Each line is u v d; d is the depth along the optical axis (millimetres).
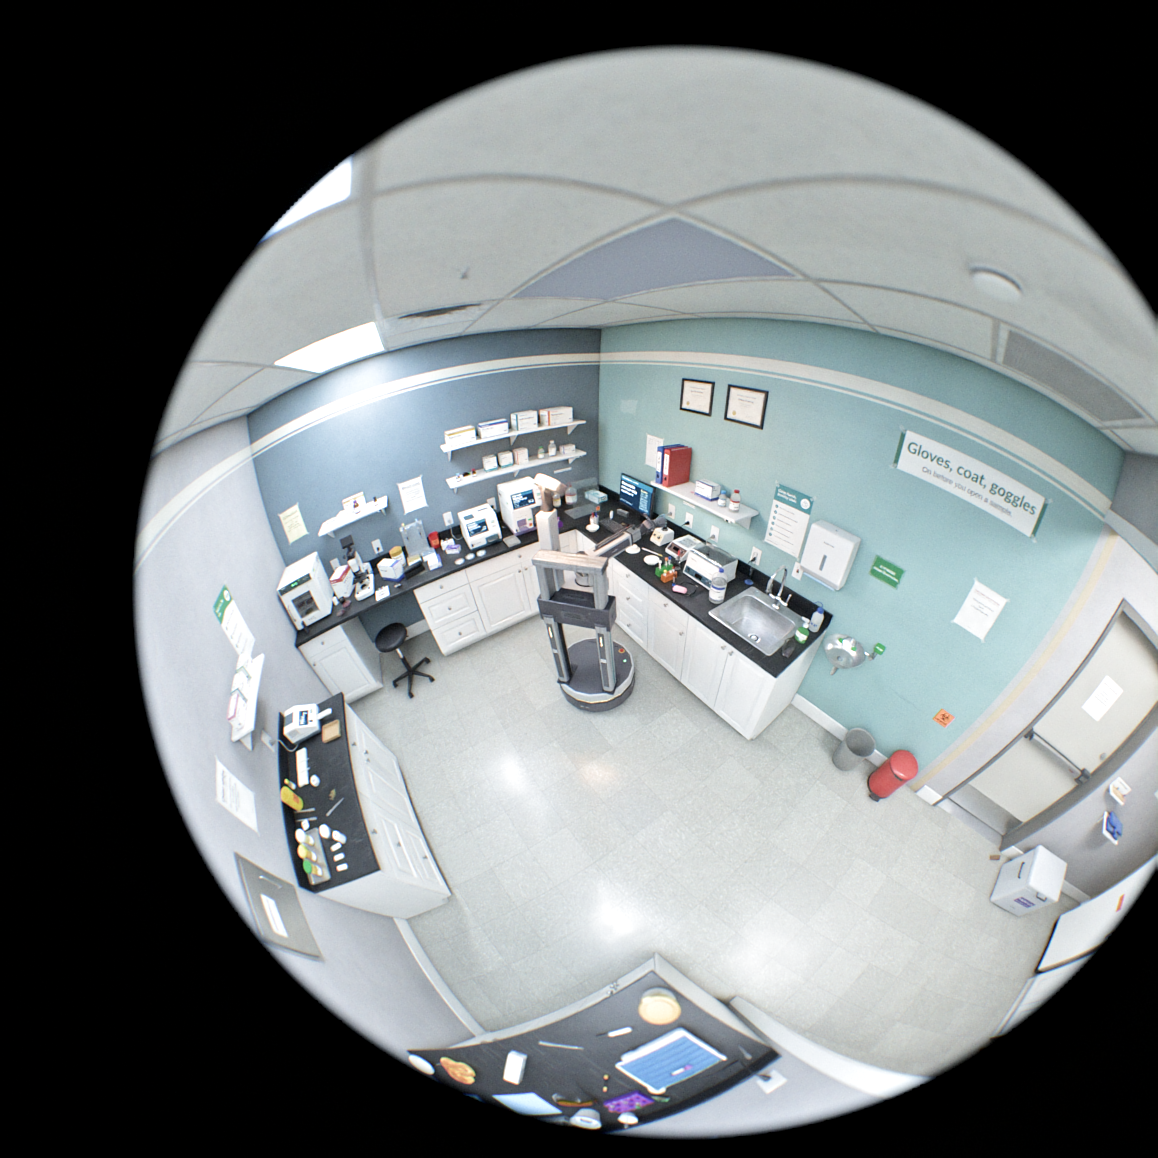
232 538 708
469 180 152
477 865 1415
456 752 2034
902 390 1292
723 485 2446
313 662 1609
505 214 319
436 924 969
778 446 1988
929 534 1495
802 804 2011
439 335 1585
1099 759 784
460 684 2533
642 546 2819
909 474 1462
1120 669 707
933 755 1819
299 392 1048
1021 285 199
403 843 1073
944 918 1074
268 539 1239
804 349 1565
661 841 1779
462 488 2638
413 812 1470
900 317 832
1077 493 765
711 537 2687
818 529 1880
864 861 1611
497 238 428
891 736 2070
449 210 222
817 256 547
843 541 1787
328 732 1067
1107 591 719
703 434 2384
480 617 2817
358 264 233
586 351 2732
